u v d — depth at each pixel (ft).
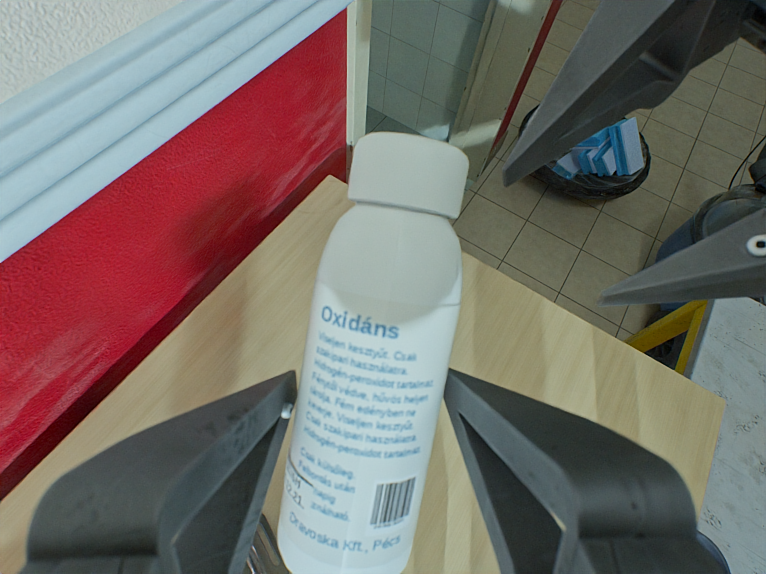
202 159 0.989
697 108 5.873
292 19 0.969
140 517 0.210
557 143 0.445
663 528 0.218
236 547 0.310
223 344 1.127
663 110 5.795
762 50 0.442
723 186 5.207
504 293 1.274
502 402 0.340
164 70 0.764
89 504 0.212
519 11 3.327
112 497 0.214
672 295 0.372
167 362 1.092
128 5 0.677
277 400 0.395
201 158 0.985
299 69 1.119
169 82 0.769
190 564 0.301
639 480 0.225
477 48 3.727
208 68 0.821
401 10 4.167
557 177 4.400
